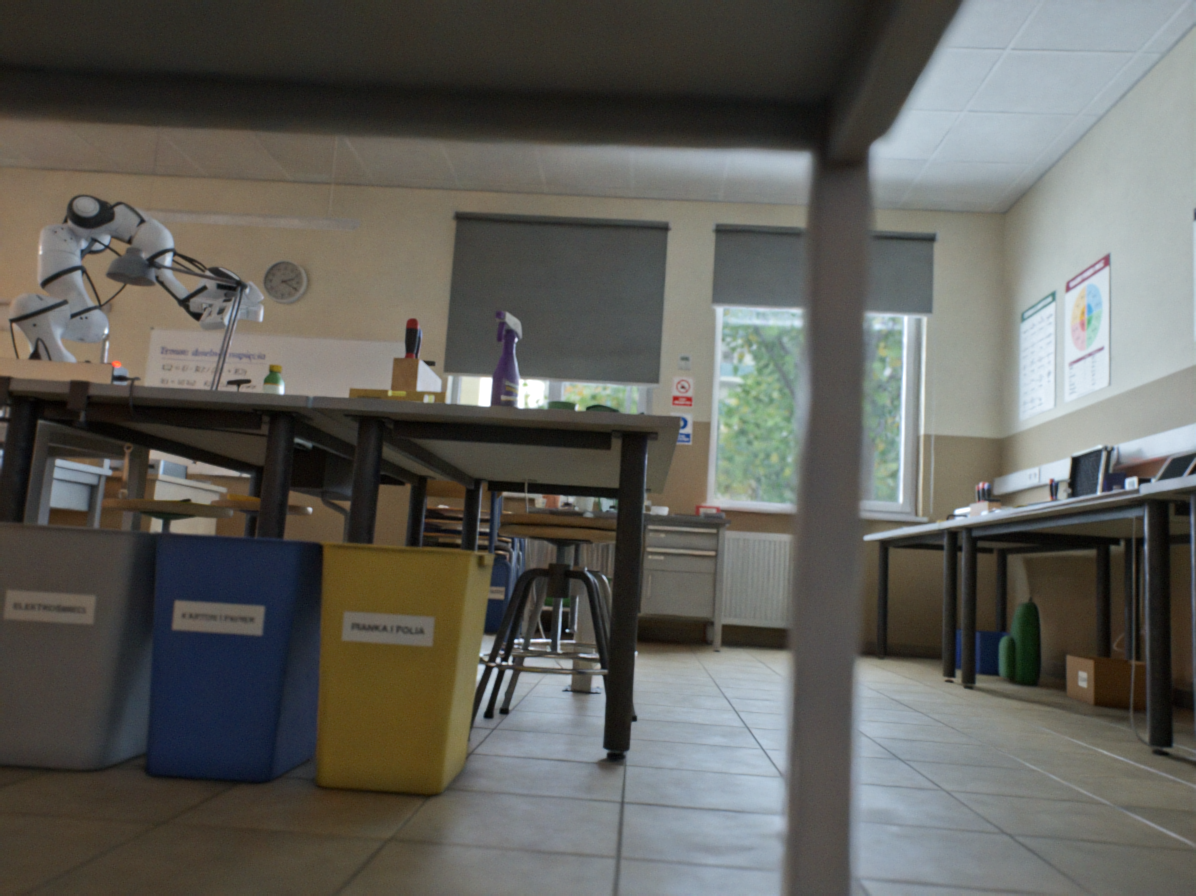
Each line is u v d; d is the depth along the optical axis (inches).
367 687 64.49
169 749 64.79
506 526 90.39
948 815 68.49
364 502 83.24
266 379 108.54
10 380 82.05
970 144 216.37
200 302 109.60
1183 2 162.43
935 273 252.30
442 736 64.26
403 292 257.92
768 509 244.24
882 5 20.16
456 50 24.72
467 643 68.03
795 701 23.90
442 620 64.60
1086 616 194.70
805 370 25.26
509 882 47.45
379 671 64.53
